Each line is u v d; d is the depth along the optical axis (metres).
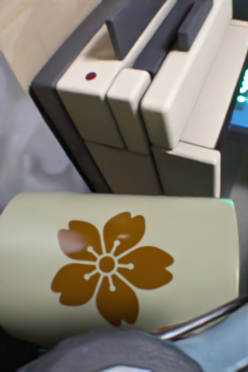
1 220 0.158
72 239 0.149
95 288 0.139
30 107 0.181
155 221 0.153
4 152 0.171
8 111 0.165
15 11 0.192
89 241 0.147
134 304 0.136
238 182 0.644
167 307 0.135
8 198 0.183
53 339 0.149
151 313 0.135
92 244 0.147
